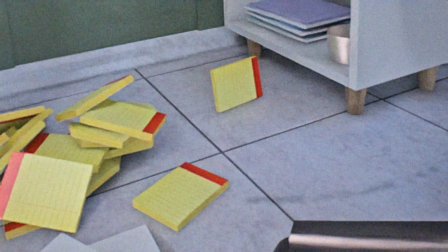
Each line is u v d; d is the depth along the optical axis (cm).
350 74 73.0
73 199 56.0
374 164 65.6
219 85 82.1
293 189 61.2
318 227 41.9
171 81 96.6
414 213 55.8
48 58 97.6
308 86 91.3
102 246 51.6
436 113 78.7
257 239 52.9
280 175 64.2
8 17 92.5
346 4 109.2
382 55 73.7
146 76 99.7
